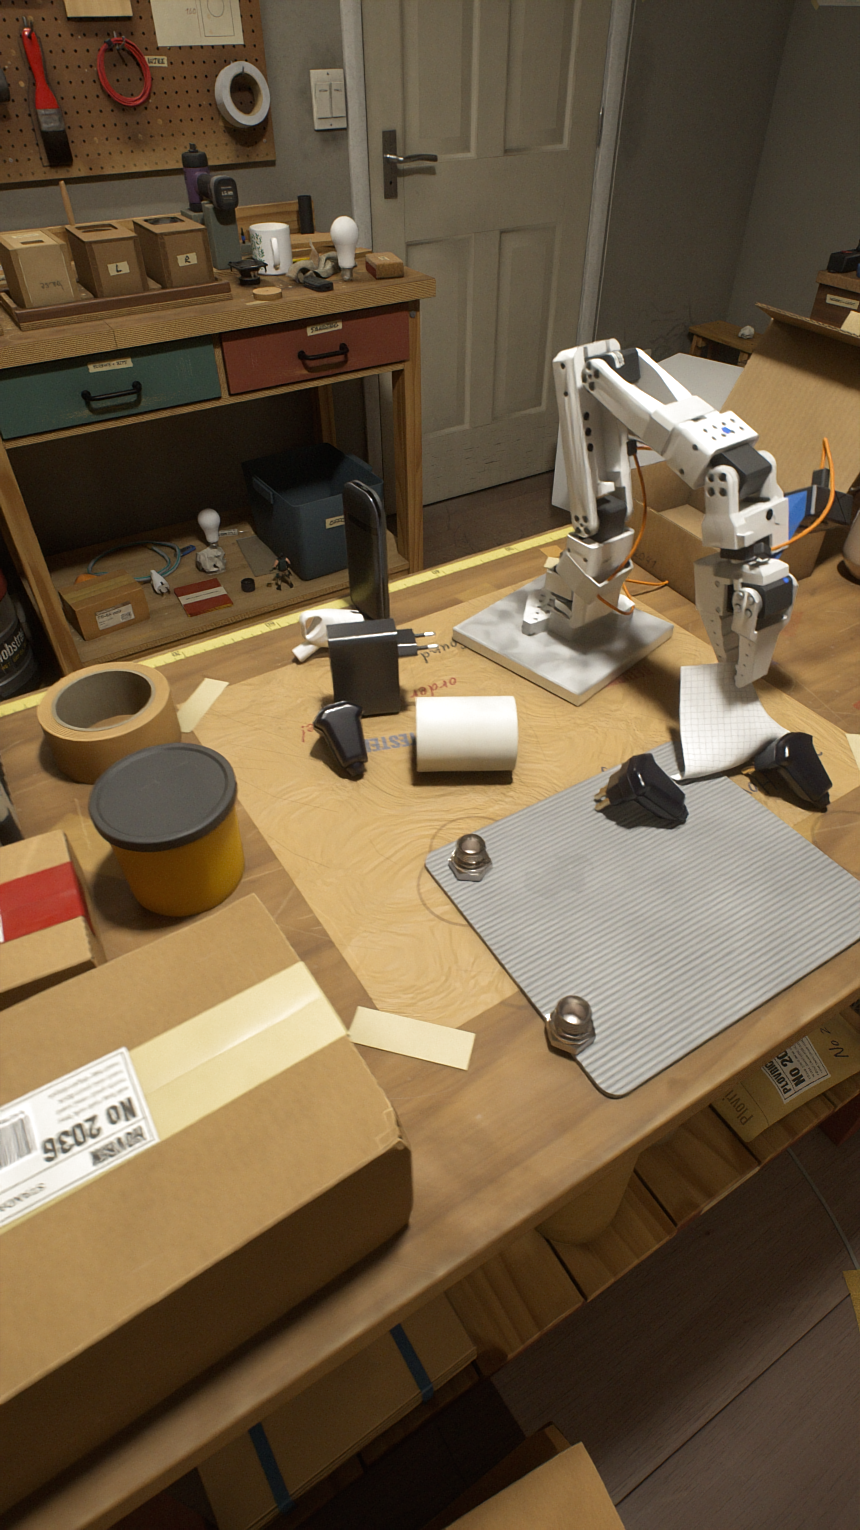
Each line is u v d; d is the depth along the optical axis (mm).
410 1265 412
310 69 2010
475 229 2456
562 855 604
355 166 2174
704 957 538
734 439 572
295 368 1794
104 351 1559
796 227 2810
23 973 471
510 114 2328
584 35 2299
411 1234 423
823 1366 1085
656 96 2509
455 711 640
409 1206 410
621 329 2942
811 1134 1307
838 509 618
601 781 661
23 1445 319
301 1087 372
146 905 569
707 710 659
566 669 754
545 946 545
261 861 608
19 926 495
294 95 2024
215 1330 361
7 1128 359
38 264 1514
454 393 2745
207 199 1815
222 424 2397
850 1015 1140
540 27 2232
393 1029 506
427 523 2855
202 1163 348
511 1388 1070
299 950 550
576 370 631
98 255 1554
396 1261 414
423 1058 492
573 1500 713
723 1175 986
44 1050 386
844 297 2156
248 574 2240
